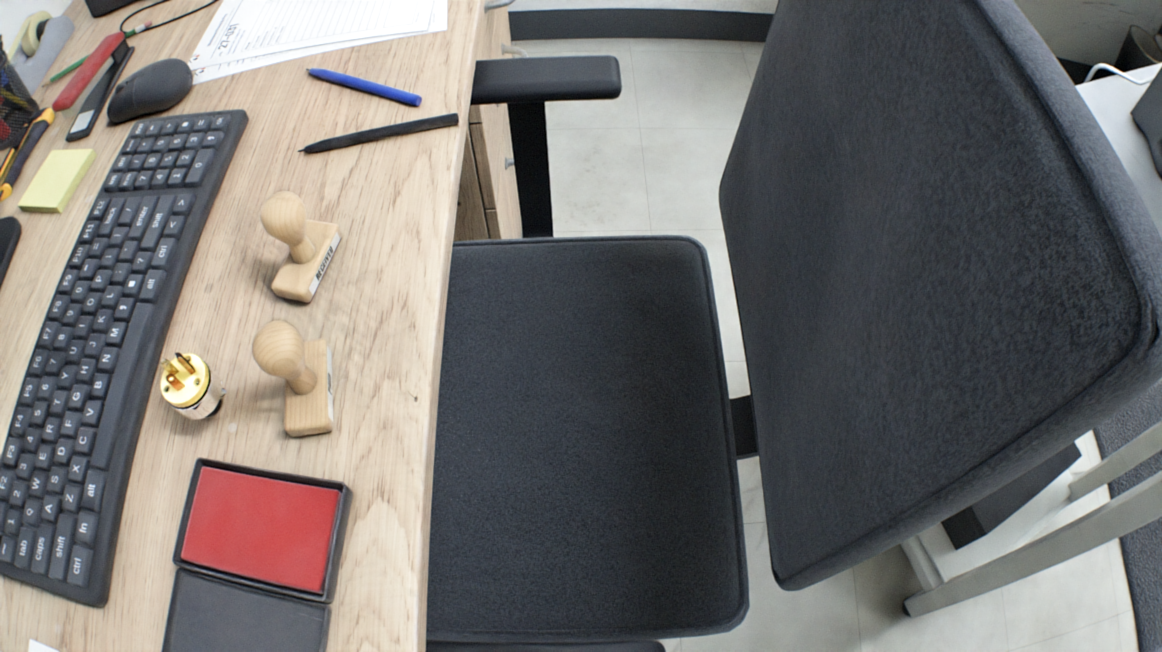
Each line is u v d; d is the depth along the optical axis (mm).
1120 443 1107
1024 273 226
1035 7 1496
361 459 400
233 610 347
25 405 395
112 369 413
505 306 772
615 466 666
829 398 419
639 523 637
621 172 1483
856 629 986
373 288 463
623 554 625
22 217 523
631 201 1440
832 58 400
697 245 820
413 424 412
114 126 579
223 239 491
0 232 499
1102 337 186
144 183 499
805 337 479
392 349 438
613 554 625
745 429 753
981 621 968
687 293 771
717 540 636
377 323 449
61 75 637
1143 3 1370
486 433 698
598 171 1485
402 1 643
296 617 347
